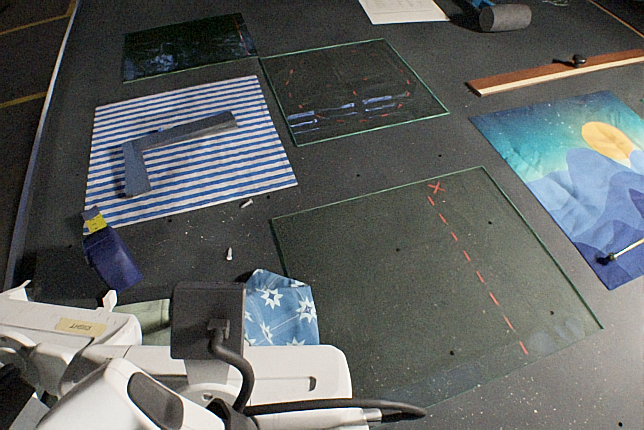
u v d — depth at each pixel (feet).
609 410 1.256
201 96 2.417
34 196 1.910
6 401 0.781
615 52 2.872
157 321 1.478
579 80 2.576
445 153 2.089
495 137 2.169
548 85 2.520
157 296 1.566
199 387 0.722
